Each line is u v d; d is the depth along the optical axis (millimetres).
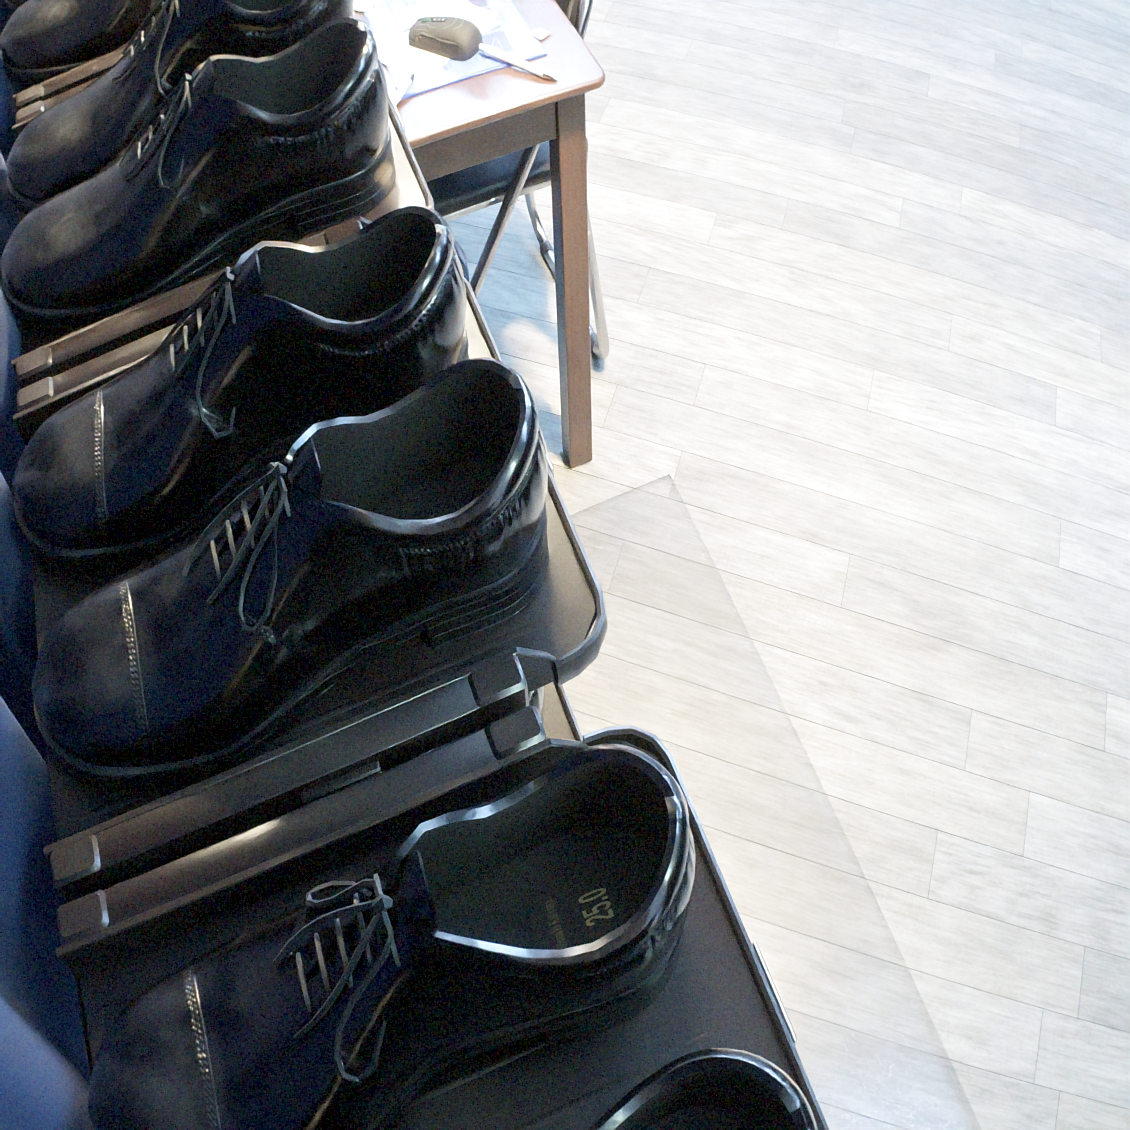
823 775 1788
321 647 538
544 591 589
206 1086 413
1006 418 2170
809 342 2295
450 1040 443
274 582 506
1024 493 2069
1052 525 2027
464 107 1536
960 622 1925
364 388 611
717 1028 467
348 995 403
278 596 509
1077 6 3054
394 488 584
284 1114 408
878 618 1938
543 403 2233
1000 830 1716
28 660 660
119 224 691
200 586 520
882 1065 1537
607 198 2563
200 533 541
